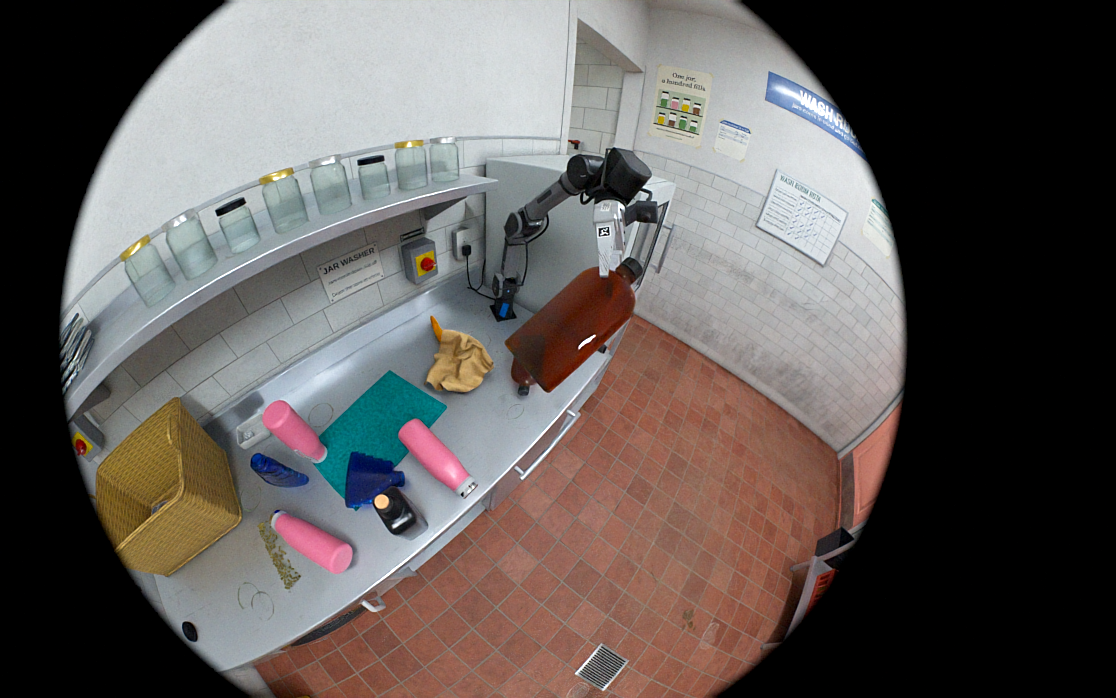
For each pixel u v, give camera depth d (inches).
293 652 22.96
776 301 53.25
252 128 13.72
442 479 20.99
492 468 23.61
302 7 8.92
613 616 31.91
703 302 73.87
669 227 36.08
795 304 48.27
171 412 16.27
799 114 23.14
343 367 32.39
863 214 19.85
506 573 40.37
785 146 31.87
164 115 6.98
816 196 31.02
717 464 52.02
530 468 33.26
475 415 27.85
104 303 8.78
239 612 10.50
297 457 23.10
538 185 29.24
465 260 42.36
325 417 26.93
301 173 19.26
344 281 28.97
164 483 15.76
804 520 32.62
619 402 68.85
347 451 24.06
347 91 17.42
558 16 24.06
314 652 24.37
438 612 34.51
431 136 26.53
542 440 39.57
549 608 34.82
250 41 8.41
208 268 13.44
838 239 30.08
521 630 32.00
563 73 32.62
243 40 7.89
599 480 53.53
